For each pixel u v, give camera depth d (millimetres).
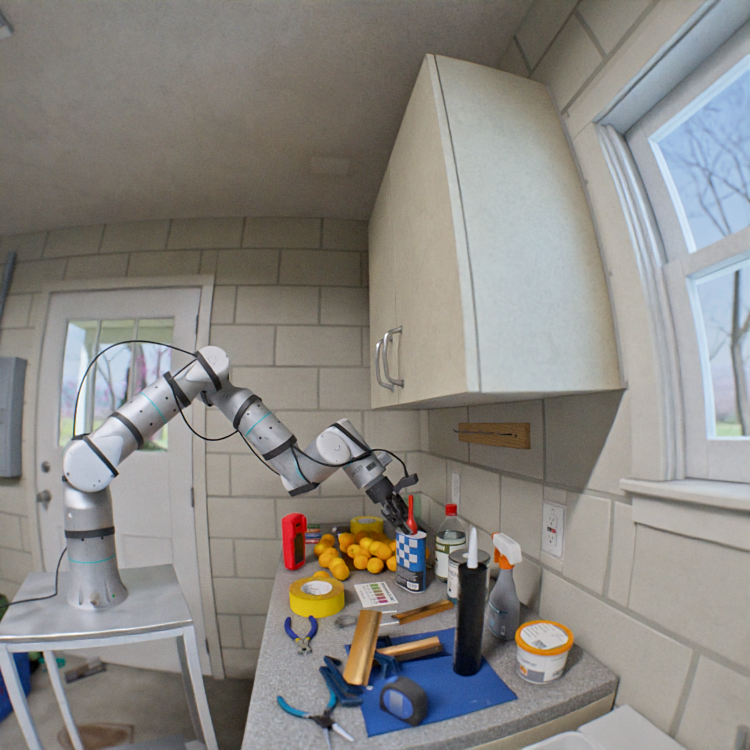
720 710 210
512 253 496
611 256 506
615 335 510
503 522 865
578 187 551
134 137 1003
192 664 594
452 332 505
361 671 470
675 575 355
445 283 529
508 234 501
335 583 795
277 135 1116
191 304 1553
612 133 482
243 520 1448
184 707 1036
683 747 221
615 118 469
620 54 393
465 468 1130
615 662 412
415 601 769
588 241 531
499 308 477
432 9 632
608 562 493
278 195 1502
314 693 439
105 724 810
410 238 719
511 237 501
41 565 1208
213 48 714
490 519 937
